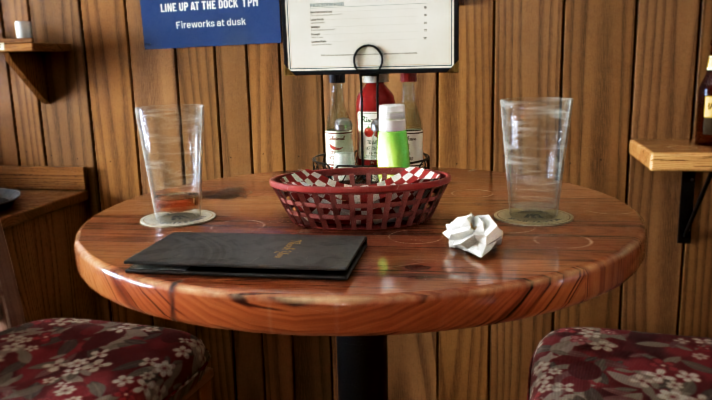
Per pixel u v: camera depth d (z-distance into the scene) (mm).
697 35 1603
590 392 957
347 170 958
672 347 1097
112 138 1977
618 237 783
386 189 818
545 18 1664
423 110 1771
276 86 1842
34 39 1968
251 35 1822
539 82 1697
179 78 1897
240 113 1879
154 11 1872
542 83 1696
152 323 2075
